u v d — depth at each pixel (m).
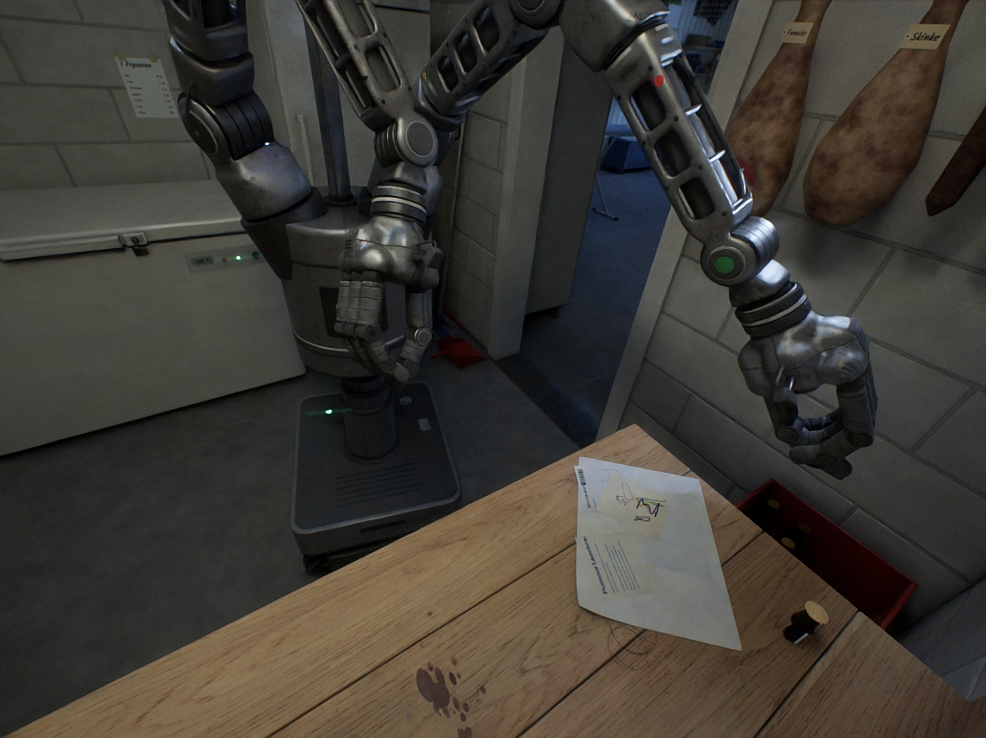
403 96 0.608
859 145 0.761
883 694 0.532
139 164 1.940
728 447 1.375
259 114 0.858
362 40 0.562
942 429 0.929
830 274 1.020
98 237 1.471
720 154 0.555
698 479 0.776
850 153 0.772
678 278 1.359
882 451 1.031
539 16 0.568
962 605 0.913
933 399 0.928
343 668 0.508
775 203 1.076
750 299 0.579
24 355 1.550
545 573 0.617
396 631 0.543
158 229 1.553
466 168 2.218
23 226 1.450
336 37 0.569
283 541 1.538
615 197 5.511
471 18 0.659
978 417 0.879
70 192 1.737
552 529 0.674
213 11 0.680
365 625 0.546
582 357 2.597
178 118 1.927
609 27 0.520
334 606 0.561
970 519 0.933
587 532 0.673
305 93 1.582
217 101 0.787
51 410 1.688
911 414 0.966
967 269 0.837
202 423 1.951
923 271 0.886
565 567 0.627
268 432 1.937
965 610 0.877
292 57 1.507
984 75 0.757
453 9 1.950
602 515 0.700
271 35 1.450
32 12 1.572
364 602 0.568
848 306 1.008
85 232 1.458
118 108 1.815
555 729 0.479
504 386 2.322
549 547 0.650
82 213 1.578
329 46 0.597
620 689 0.513
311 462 1.475
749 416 1.287
